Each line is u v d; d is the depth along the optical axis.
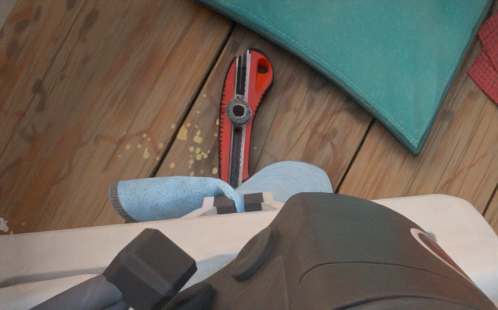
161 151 0.422
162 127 0.421
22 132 0.394
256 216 0.187
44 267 0.153
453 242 0.167
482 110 0.499
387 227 0.086
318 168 0.445
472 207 0.195
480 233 0.172
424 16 0.434
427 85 0.447
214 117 0.431
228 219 0.184
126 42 0.408
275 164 0.425
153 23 0.412
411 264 0.072
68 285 0.123
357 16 0.415
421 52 0.440
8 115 0.390
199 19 0.421
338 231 0.078
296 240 0.077
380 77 0.435
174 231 0.175
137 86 0.413
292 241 0.079
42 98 0.395
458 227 0.177
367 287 0.062
